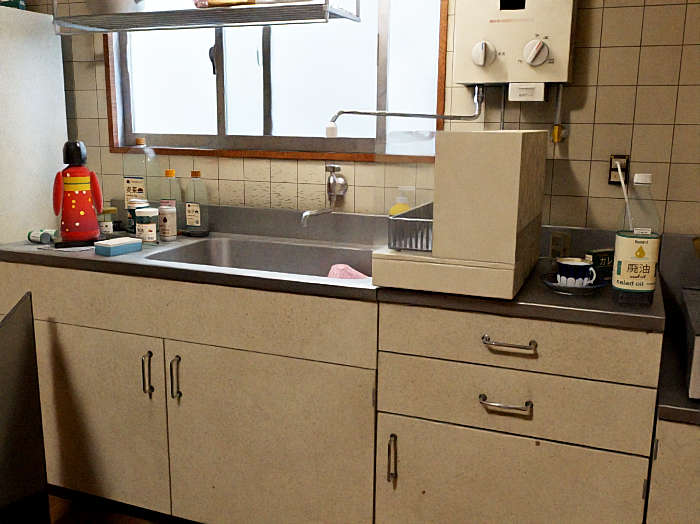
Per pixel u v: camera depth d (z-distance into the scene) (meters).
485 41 1.828
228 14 2.021
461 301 1.543
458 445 1.624
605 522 1.527
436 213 1.498
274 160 2.283
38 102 2.334
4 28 2.185
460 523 1.659
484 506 1.627
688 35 1.777
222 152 2.341
